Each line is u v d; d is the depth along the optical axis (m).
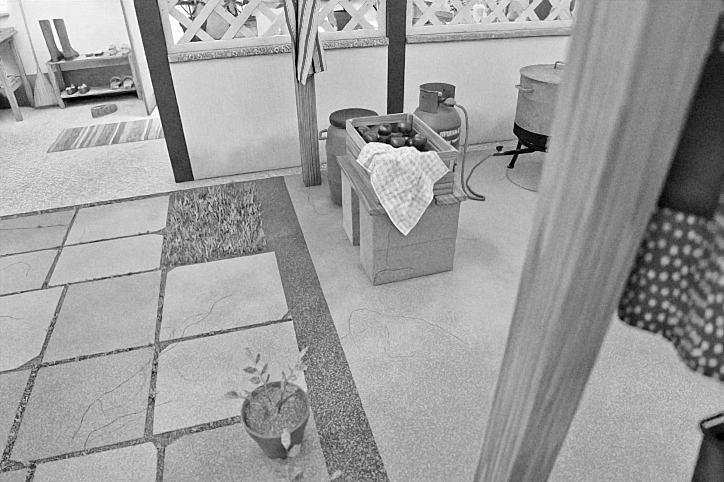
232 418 1.516
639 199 0.537
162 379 1.650
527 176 2.986
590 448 1.399
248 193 2.833
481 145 3.428
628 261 0.593
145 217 2.621
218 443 1.436
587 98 0.500
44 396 1.584
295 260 2.254
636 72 0.442
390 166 1.787
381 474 1.350
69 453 1.405
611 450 1.390
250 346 1.782
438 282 2.096
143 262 2.255
